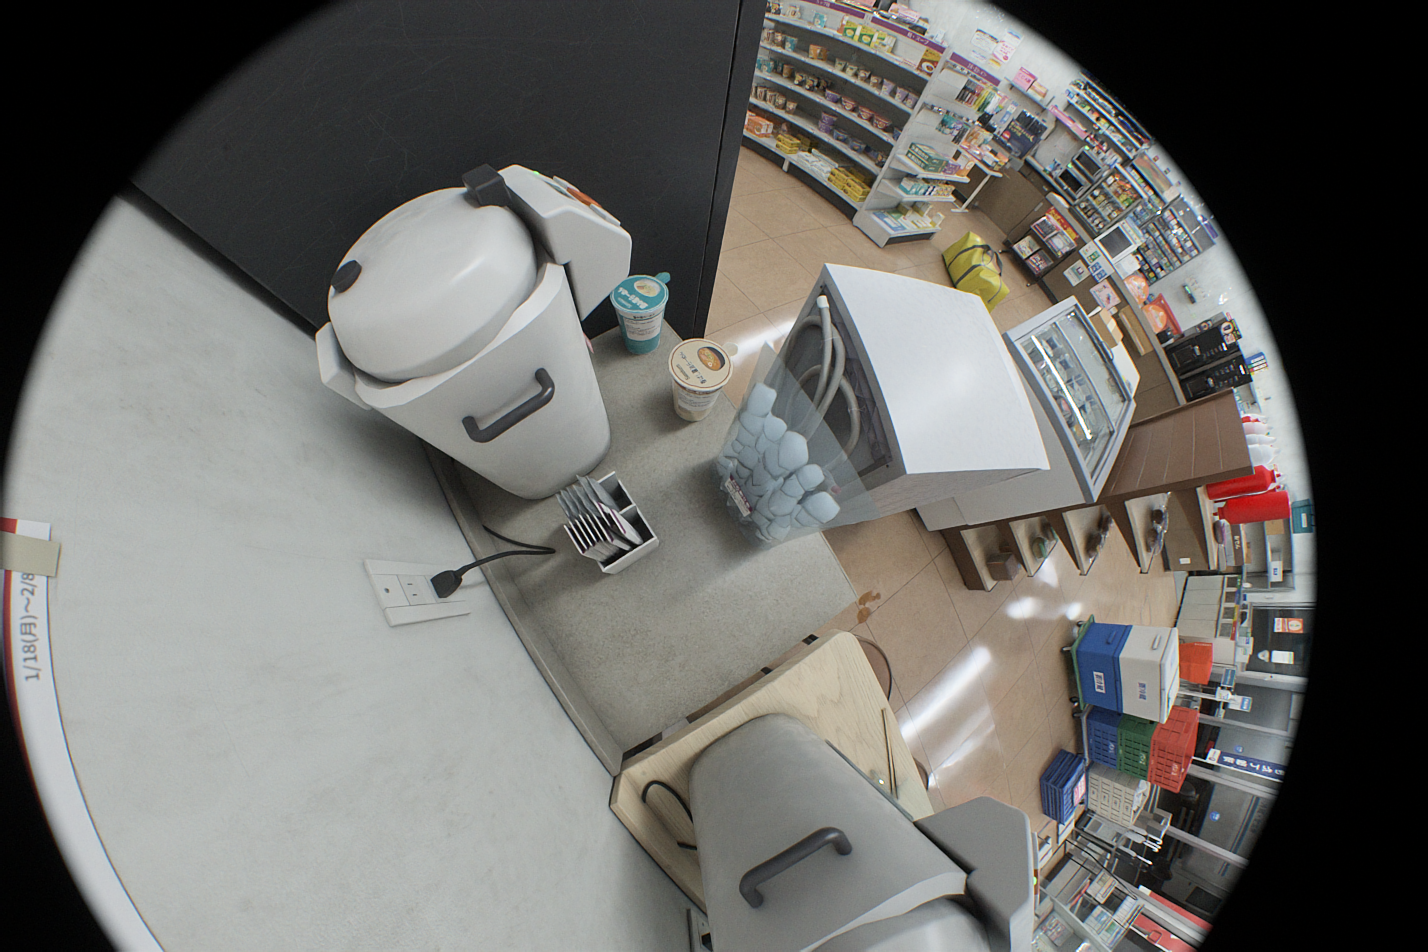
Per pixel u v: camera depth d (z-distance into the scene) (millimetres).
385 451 319
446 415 211
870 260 1477
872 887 126
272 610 121
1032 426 517
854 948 98
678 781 408
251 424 137
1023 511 797
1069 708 1317
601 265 199
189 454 84
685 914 299
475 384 199
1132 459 500
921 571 1371
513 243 149
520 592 472
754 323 1439
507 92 115
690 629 469
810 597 471
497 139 159
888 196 1237
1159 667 633
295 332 203
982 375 521
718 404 487
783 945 120
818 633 1359
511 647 380
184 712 55
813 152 1298
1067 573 1368
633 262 411
